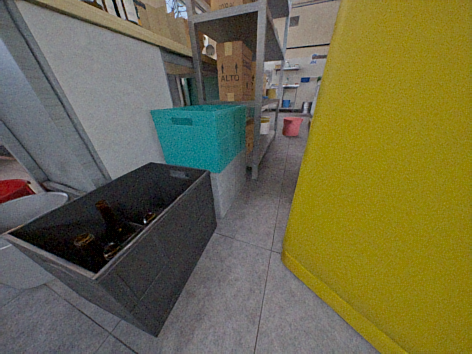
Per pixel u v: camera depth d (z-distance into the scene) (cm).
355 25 21.5
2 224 52.5
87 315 43.4
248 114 202.0
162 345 38.0
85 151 50.3
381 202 26.0
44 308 44.9
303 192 37.7
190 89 173.5
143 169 59.8
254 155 102.3
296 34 451.7
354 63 22.9
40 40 37.7
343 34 22.8
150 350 37.3
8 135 66.6
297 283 50.1
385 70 20.7
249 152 125.6
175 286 44.2
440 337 25.8
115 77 54.3
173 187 66.3
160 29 77.2
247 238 66.1
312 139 31.7
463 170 18.5
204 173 53.3
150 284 34.2
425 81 18.5
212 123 51.9
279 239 65.5
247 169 127.6
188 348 37.5
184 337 39.2
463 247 20.5
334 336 39.1
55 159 65.3
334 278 39.0
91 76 48.0
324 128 29.1
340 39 23.2
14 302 46.3
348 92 24.6
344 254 34.6
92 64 47.8
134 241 28.6
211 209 62.7
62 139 45.8
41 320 42.5
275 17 146.3
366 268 31.7
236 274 52.9
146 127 69.1
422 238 23.4
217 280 51.2
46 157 67.8
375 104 22.6
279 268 54.5
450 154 18.9
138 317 32.0
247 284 50.0
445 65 17.1
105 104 52.8
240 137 81.2
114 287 25.9
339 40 23.4
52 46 39.7
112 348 37.6
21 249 30.8
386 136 22.8
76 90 45.3
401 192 23.6
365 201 27.8
